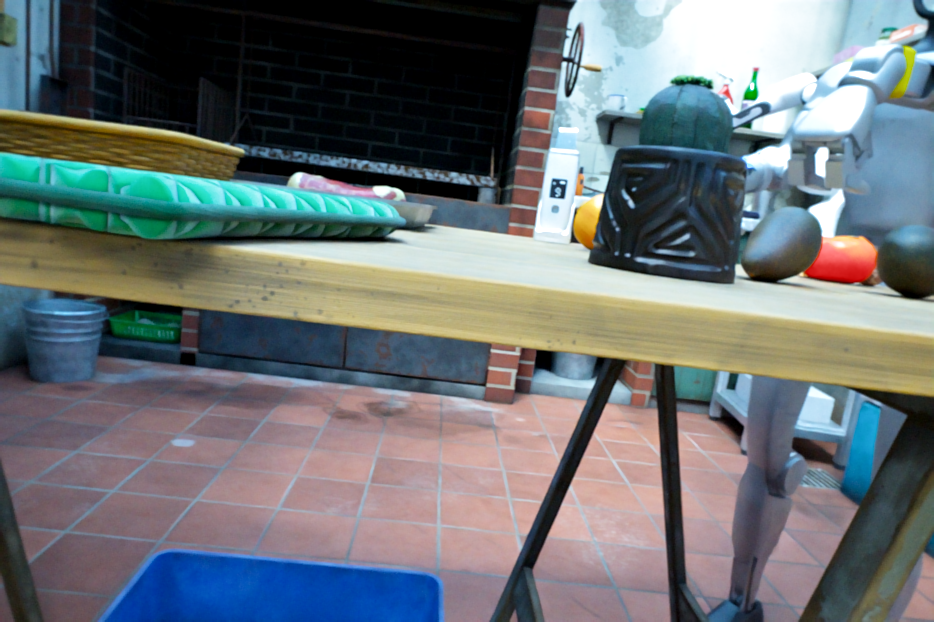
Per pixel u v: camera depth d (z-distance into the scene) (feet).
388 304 0.955
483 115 10.417
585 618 4.276
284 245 1.063
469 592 4.398
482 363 8.855
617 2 10.390
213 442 6.341
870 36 9.848
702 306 0.971
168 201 0.815
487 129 10.459
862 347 0.986
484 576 4.616
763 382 3.946
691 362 0.983
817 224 1.946
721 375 9.307
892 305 1.598
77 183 0.848
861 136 2.550
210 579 3.605
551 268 1.336
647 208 1.540
